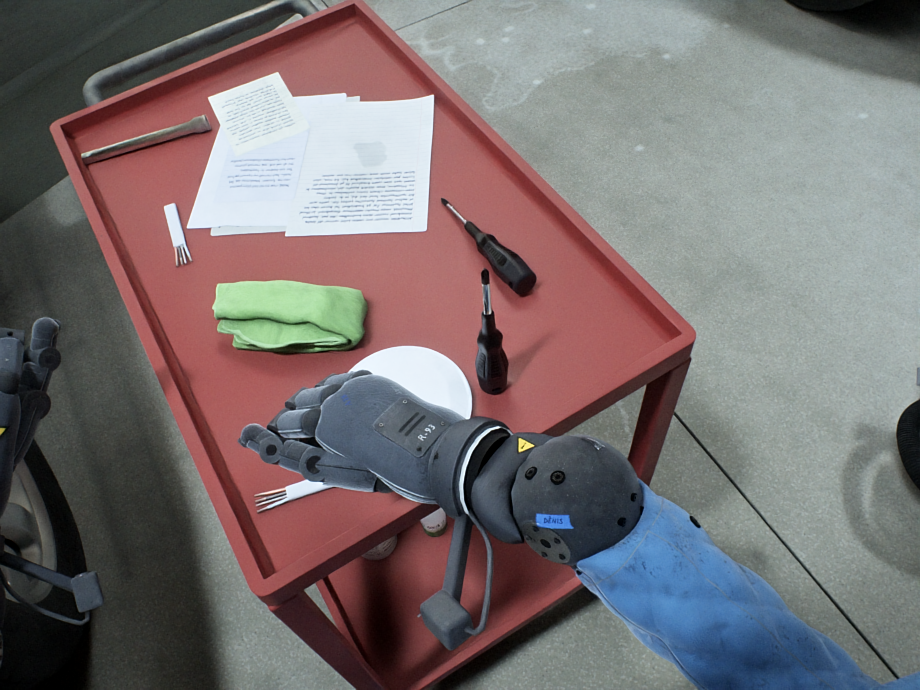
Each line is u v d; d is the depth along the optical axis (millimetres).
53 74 1456
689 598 382
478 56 2221
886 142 1882
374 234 768
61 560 1335
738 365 1562
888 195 1784
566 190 1885
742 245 1738
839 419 1475
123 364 1704
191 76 924
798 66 2073
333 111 880
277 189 814
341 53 946
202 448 621
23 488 1377
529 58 2195
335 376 541
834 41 2120
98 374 1694
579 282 711
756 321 1619
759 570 1327
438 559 1145
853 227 1739
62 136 868
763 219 1776
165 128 894
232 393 675
